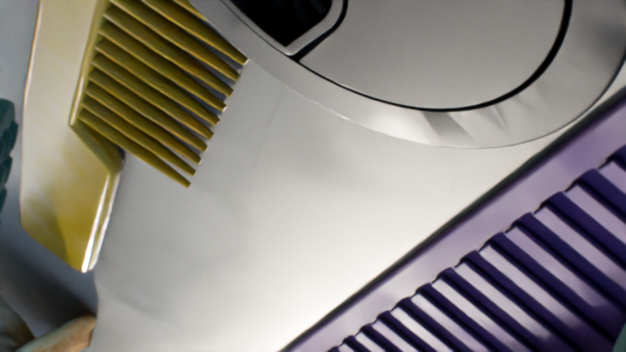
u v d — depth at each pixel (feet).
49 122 1.109
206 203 1.108
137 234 1.236
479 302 0.956
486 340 0.992
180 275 1.251
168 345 1.407
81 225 1.235
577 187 0.784
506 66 0.641
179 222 1.165
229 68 0.914
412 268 0.975
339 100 0.748
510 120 0.675
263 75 0.914
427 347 1.054
